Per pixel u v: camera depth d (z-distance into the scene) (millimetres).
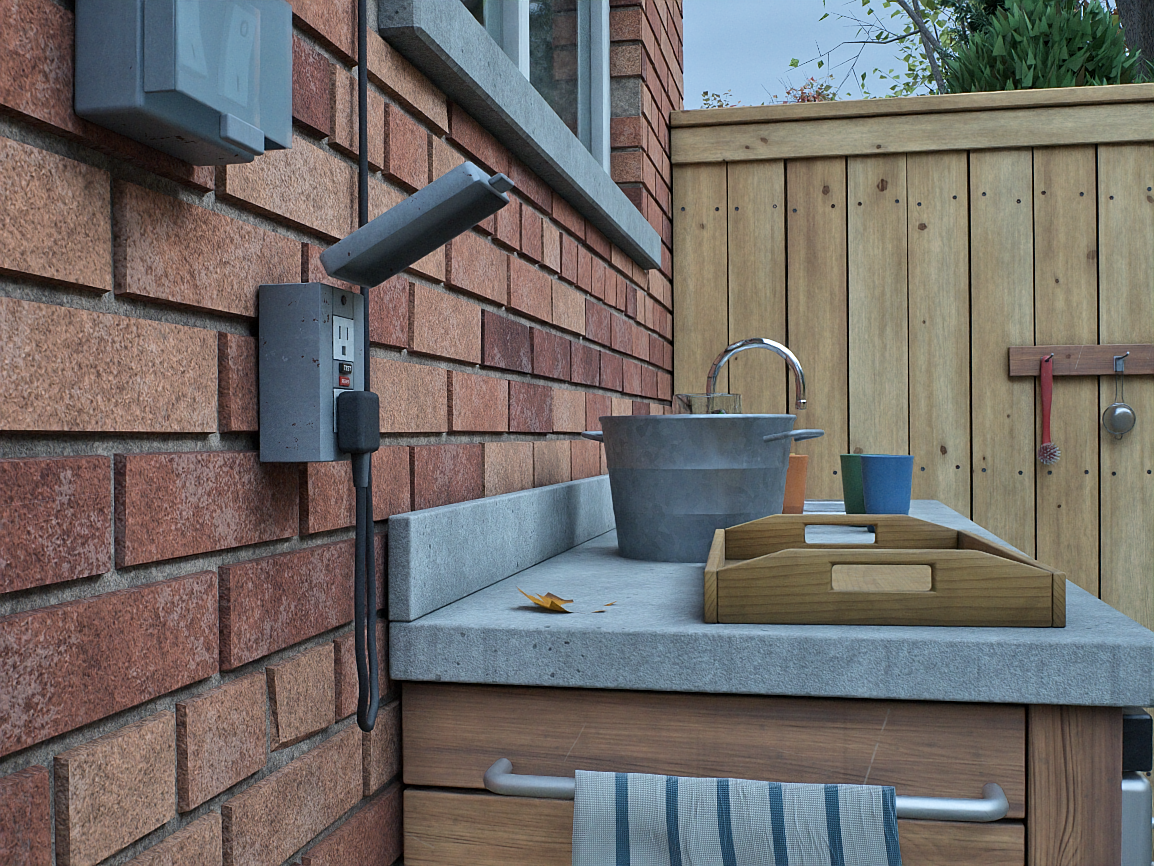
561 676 949
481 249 1271
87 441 600
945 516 2145
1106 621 951
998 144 2677
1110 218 2641
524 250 1455
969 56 3807
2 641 526
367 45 956
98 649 597
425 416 1094
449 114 1174
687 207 2846
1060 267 2666
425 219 788
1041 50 3691
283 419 760
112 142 610
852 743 925
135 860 633
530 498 1372
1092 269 2651
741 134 2801
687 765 953
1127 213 2634
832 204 2771
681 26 3099
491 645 962
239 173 744
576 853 885
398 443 1041
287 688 811
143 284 638
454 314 1179
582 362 1801
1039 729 895
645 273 2434
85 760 583
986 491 2701
